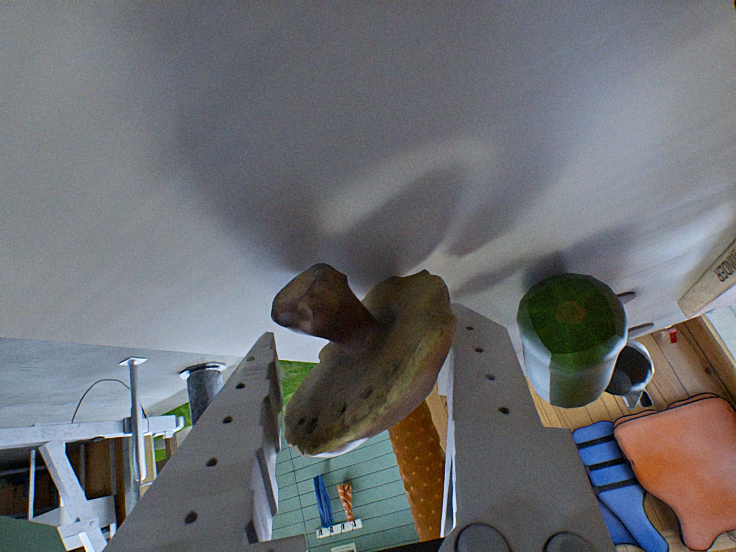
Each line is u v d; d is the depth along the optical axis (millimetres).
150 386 2983
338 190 80
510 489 53
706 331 1604
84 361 2260
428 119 70
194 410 2767
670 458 1728
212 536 59
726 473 1638
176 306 104
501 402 79
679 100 86
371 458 4964
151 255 82
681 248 201
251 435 76
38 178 58
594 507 51
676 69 77
